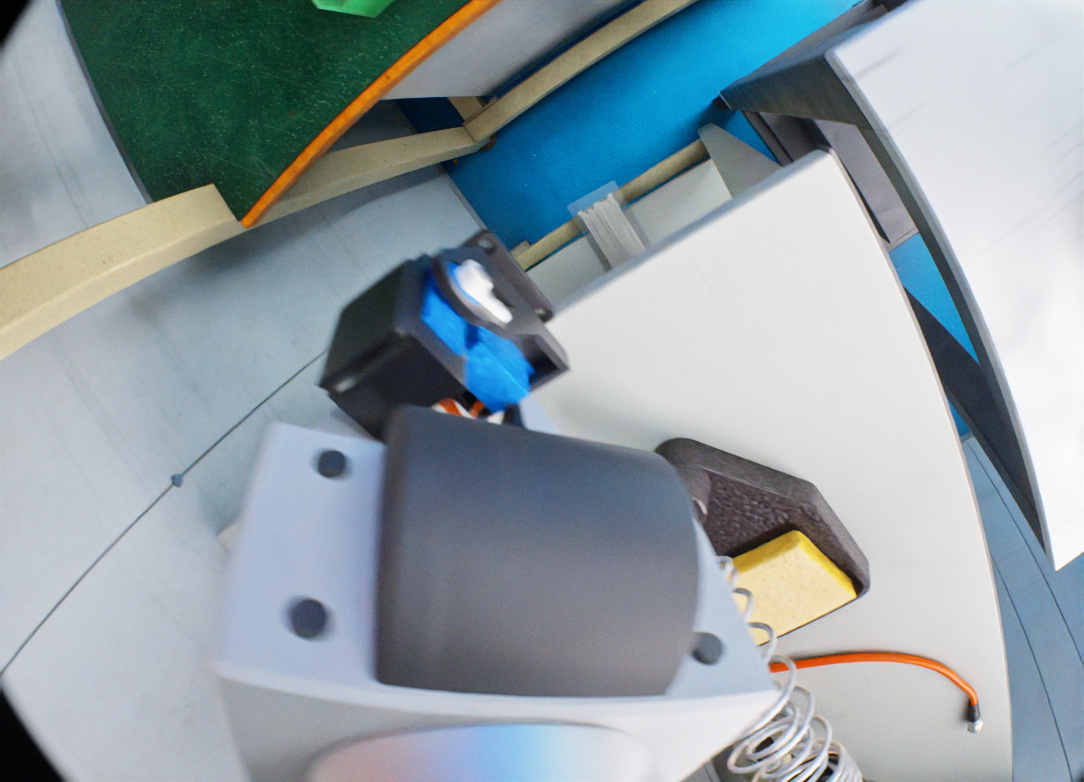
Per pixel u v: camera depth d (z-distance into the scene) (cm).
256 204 38.4
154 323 41.0
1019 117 17.3
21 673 18.5
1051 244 19.0
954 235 20.1
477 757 5.9
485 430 8.1
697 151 75.8
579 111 97.0
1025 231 19.2
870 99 18.7
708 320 24.0
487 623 6.4
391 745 6.1
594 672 6.9
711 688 7.7
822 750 16.5
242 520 7.5
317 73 33.5
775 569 26.3
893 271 21.6
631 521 7.6
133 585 29.8
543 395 26.7
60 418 29.8
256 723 6.0
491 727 6.3
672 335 24.5
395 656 6.0
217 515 39.2
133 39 33.4
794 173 20.9
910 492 25.6
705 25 86.6
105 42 33.7
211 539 37.6
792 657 31.7
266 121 35.4
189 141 36.9
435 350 11.8
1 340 19.6
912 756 36.1
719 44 87.6
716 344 24.3
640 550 7.4
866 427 24.6
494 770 5.8
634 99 94.5
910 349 22.7
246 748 6.4
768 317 23.4
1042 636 60.1
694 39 88.1
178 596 32.7
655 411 26.1
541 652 6.6
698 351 24.6
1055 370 21.2
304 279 60.9
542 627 6.6
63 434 29.6
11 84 29.8
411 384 12.0
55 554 25.2
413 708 6.1
